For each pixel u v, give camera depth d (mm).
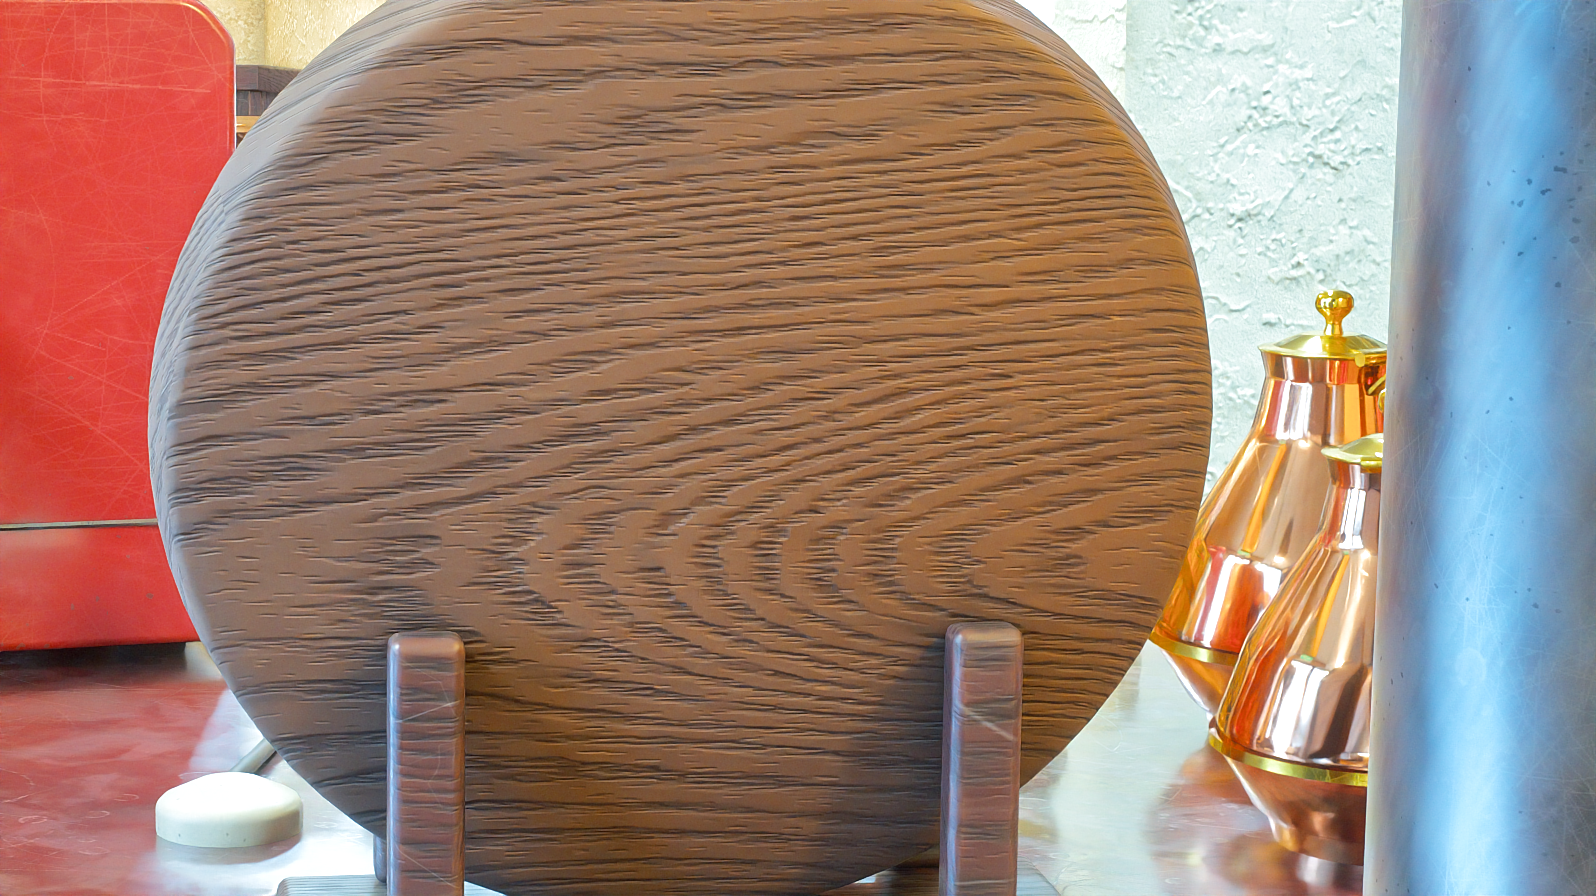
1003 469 687
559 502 673
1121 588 703
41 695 989
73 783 883
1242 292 2850
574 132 642
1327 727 809
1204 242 2827
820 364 670
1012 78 653
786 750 704
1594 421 654
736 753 703
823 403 674
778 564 687
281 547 666
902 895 740
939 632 699
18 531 1014
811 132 650
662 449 672
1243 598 928
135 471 1024
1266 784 824
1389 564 696
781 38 642
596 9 633
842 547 688
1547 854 668
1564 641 662
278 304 646
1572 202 650
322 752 686
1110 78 2792
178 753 919
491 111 638
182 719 961
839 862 718
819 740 705
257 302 645
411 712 668
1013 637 690
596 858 707
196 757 915
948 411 679
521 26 632
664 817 706
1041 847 836
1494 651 669
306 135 635
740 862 713
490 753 692
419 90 634
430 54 632
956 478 686
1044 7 3664
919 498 686
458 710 670
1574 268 651
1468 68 661
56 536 1018
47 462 1014
